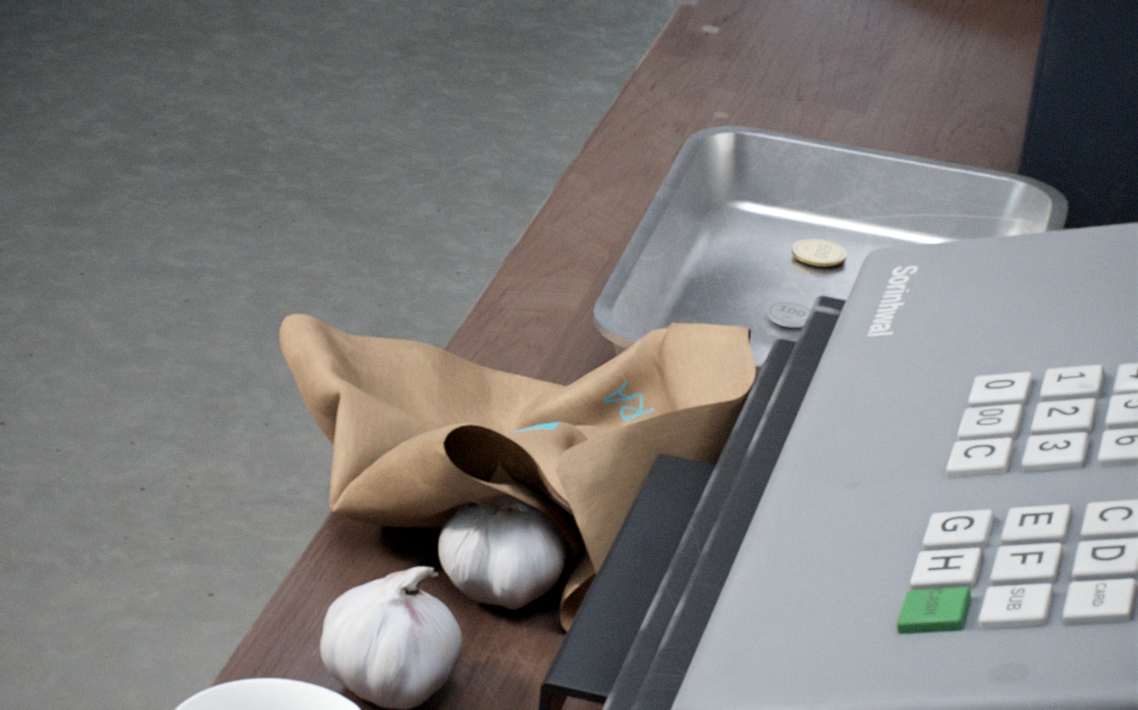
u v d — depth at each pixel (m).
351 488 1.165
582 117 3.957
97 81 3.928
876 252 1.151
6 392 3.169
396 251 3.551
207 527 2.962
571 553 1.169
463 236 3.603
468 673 1.111
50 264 3.444
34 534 2.923
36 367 3.223
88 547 2.910
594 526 1.116
